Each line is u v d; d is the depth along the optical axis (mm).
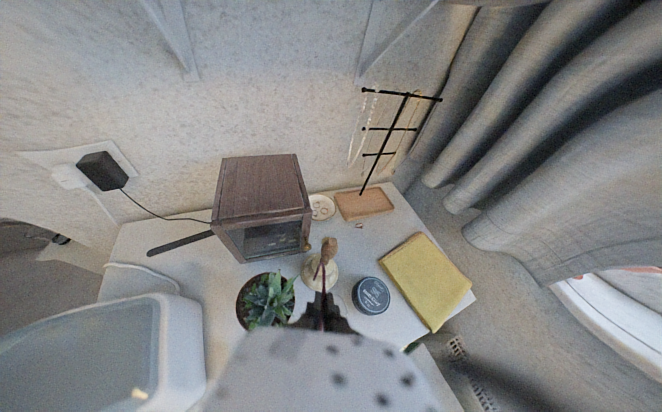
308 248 285
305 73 256
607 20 157
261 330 92
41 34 128
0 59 134
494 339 415
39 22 124
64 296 766
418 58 281
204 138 285
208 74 214
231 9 165
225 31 182
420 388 60
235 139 308
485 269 439
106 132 212
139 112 214
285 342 83
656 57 122
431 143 403
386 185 560
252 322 209
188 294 283
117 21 134
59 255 484
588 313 225
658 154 118
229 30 183
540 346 306
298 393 53
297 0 178
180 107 233
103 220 331
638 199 156
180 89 215
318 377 62
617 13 155
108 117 198
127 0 127
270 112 289
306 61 242
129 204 329
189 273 306
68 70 146
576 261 200
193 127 264
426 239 428
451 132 380
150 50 165
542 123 178
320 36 220
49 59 138
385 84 309
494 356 412
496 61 247
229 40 192
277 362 68
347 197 487
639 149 119
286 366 66
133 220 368
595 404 252
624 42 121
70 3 121
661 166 134
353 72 275
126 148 244
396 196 531
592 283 268
